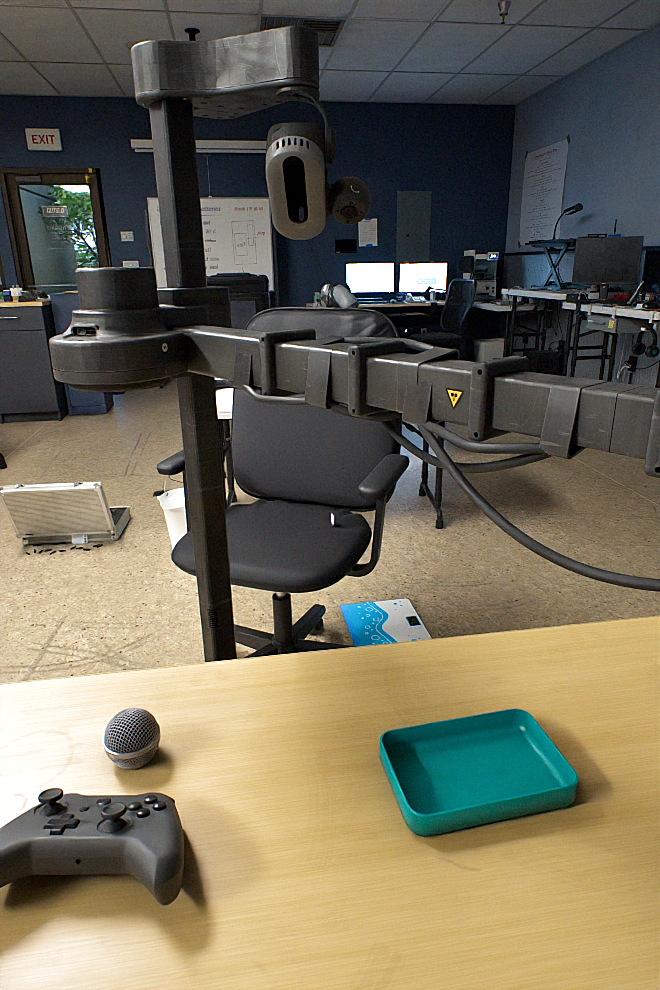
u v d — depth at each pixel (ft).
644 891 1.491
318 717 2.082
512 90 20.538
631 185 16.324
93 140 20.763
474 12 14.058
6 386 16.570
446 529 9.779
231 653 3.055
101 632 7.171
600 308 14.406
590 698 2.150
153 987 1.309
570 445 1.273
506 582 8.134
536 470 12.459
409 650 2.433
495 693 2.183
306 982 1.314
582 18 14.513
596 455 13.349
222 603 2.942
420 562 8.717
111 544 9.449
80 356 1.954
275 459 6.190
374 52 16.611
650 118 15.432
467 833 1.650
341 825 1.680
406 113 21.932
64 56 16.516
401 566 8.611
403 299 24.041
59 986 1.314
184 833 1.664
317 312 5.967
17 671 6.501
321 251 23.009
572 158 18.985
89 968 1.347
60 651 6.828
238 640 6.406
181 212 2.356
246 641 6.328
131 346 1.969
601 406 1.159
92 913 1.462
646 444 1.113
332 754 1.924
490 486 11.616
